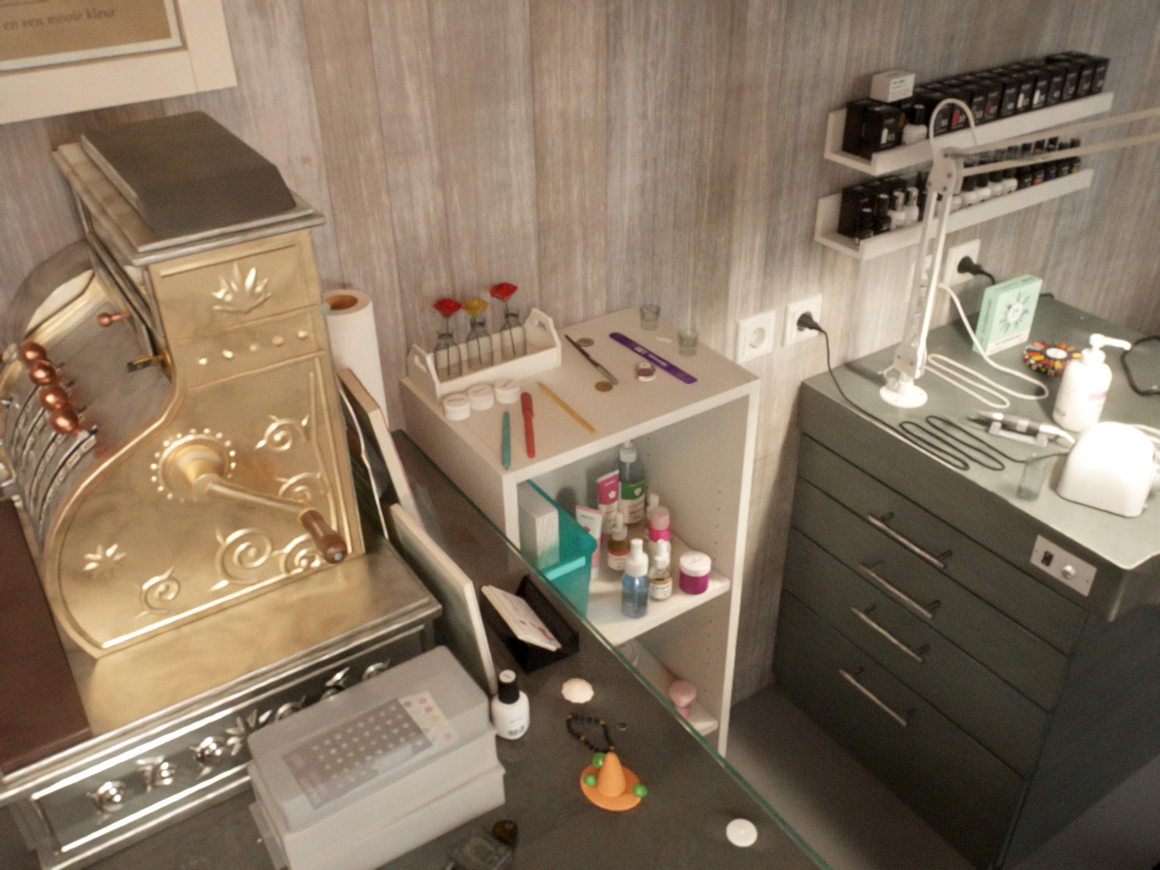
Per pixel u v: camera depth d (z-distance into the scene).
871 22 1.579
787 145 1.599
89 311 0.998
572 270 1.476
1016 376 1.882
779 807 2.062
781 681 2.299
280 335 0.844
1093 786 1.990
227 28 1.075
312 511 0.887
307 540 0.951
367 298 1.185
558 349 1.401
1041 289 2.211
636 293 1.565
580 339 1.475
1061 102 1.786
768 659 2.282
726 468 1.482
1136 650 1.756
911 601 1.784
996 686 1.736
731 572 1.558
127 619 0.885
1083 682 1.678
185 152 0.849
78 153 0.930
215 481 0.831
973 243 1.981
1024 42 1.804
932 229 1.720
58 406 0.868
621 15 1.330
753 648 2.225
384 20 1.162
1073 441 1.668
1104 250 2.284
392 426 1.425
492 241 1.378
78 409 0.895
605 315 1.544
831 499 1.943
